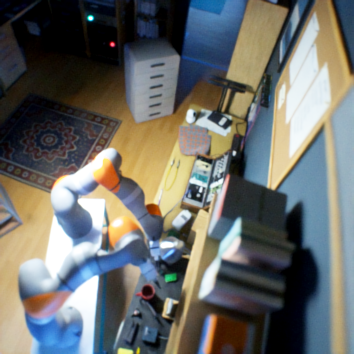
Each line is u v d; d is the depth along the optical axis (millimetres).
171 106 3326
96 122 3237
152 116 3318
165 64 2760
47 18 3767
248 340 616
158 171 2969
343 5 867
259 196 829
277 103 1481
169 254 1347
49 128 3104
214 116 2464
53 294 880
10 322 1990
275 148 1273
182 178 2074
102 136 3131
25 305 857
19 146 2912
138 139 3178
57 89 3487
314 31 1098
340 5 895
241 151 2295
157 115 3344
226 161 1931
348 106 491
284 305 712
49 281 910
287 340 630
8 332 1951
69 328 1335
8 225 2354
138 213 1420
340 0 907
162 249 1367
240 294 625
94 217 1917
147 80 2827
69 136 3074
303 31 1278
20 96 3345
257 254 656
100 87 3596
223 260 667
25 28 3854
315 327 534
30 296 861
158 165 3012
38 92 3419
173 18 3560
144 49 2716
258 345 728
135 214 1428
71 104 3363
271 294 633
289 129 1124
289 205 914
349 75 670
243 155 2254
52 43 4057
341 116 511
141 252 1004
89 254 955
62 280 903
